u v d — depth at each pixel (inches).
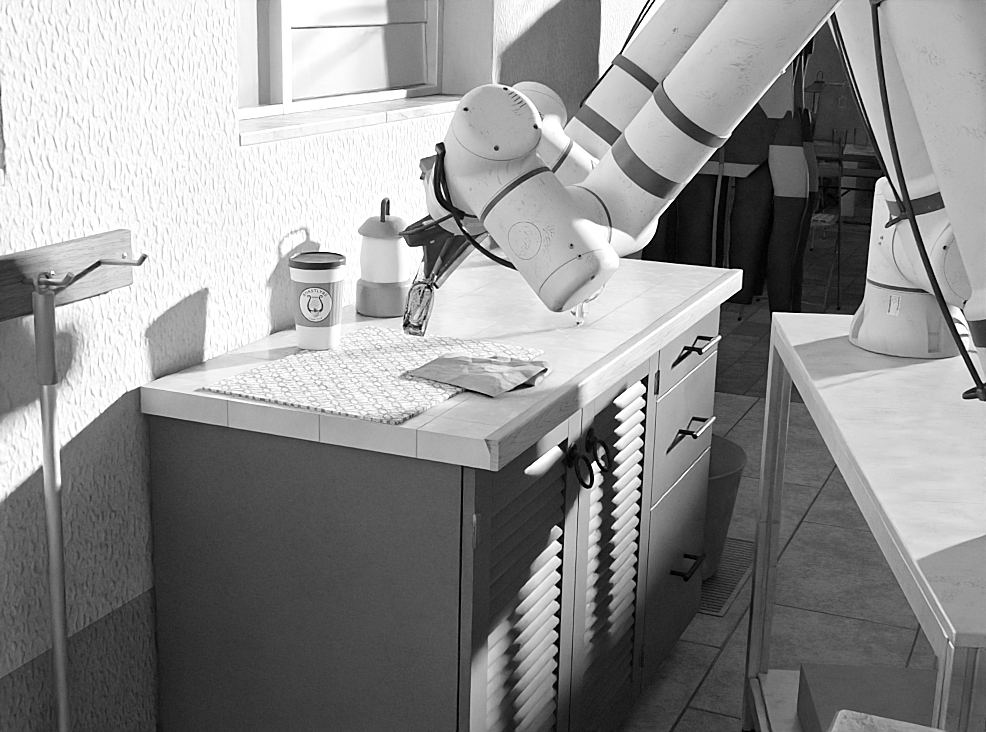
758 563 108.27
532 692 88.00
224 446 80.60
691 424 116.37
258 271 92.19
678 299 107.75
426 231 68.98
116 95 76.82
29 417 73.60
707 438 122.20
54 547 73.72
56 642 75.17
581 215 62.51
